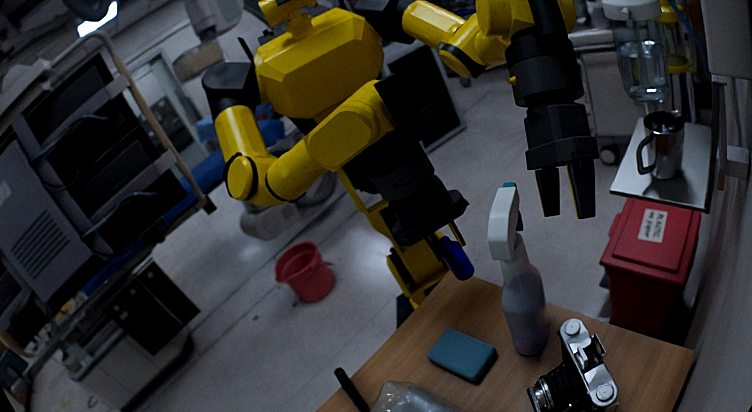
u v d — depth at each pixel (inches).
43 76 36.29
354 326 75.86
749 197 9.52
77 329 62.91
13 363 49.07
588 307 55.43
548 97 14.99
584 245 66.13
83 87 42.28
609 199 71.77
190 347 90.02
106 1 60.35
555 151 14.32
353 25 29.10
